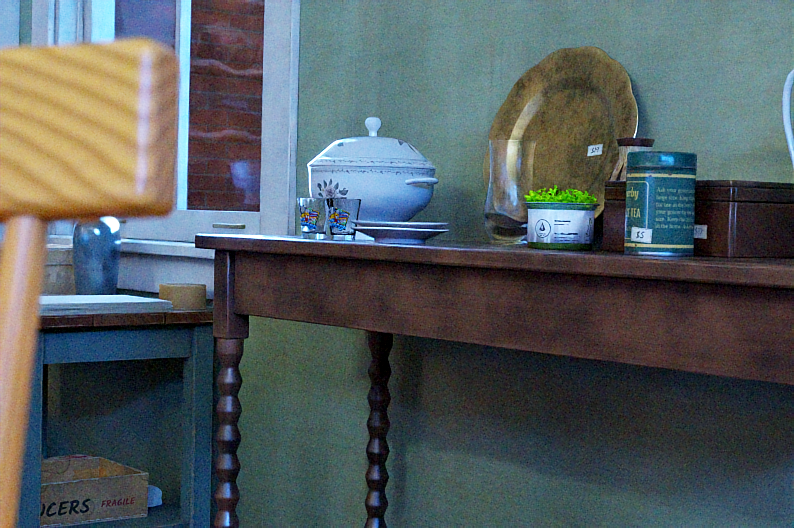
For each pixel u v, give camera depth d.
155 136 0.456
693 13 1.986
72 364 3.439
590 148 2.101
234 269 2.212
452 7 2.375
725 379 1.946
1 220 0.474
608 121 2.086
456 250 1.769
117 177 0.453
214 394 2.947
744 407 1.921
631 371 2.076
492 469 2.303
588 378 2.141
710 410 1.965
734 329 1.481
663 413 2.030
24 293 0.463
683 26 2.000
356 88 2.576
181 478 2.866
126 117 0.455
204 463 2.851
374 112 2.536
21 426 0.461
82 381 3.399
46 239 0.471
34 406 2.615
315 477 2.676
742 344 1.474
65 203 0.458
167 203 0.463
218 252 2.225
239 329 2.222
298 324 2.717
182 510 2.863
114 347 2.726
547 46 2.205
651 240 1.650
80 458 3.019
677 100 2.009
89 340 2.692
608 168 2.051
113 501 2.828
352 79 2.585
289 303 2.098
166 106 0.464
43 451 3.425
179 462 3.056
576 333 1.654
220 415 2.228
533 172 2.181
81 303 2.644
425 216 2.430
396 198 2.153
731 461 1.938
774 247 1.698
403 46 2.474
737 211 1.661
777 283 1.403
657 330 1.561
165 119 0.463
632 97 2.041
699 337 1.516
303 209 2.100
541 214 1.833
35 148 0.462
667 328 1.550
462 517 2.359
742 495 1.924
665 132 2.026
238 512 2.879
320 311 2.039
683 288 1.533
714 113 1.959
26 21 3.632
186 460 2.851
